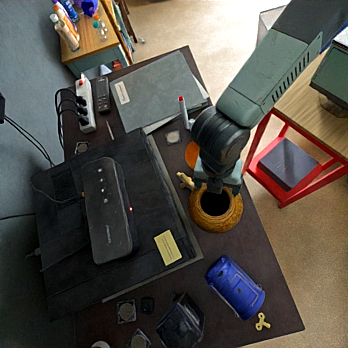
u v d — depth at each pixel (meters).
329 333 1.239
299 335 1.259
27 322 0.614
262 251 0.540
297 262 1.389
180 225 0.521
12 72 0.879
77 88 0.813
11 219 0.666
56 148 1.015
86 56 1.324
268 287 0.512
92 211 0.506
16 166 0.749
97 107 0.802
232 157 0.322
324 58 0.641
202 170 0.413
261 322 0.488
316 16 0.234
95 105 0.807
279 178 1.351
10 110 0.803
